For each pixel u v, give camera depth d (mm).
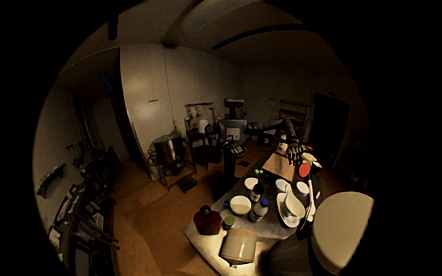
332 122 2019
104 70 667
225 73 2163
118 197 1587
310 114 1468
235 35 686
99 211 959
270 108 2506
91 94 1076
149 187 1860
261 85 2270
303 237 97
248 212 398
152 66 1034
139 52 688
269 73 1783
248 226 338
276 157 728
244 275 167
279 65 1344
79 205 397
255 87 2479
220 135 862
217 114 2534
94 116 1918
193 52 1295
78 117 889
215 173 2069
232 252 191
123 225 1037
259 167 687
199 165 2415
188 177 1855
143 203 1481
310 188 367
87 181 774
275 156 745
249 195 484
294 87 1453
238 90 2860
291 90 1590
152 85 1257
